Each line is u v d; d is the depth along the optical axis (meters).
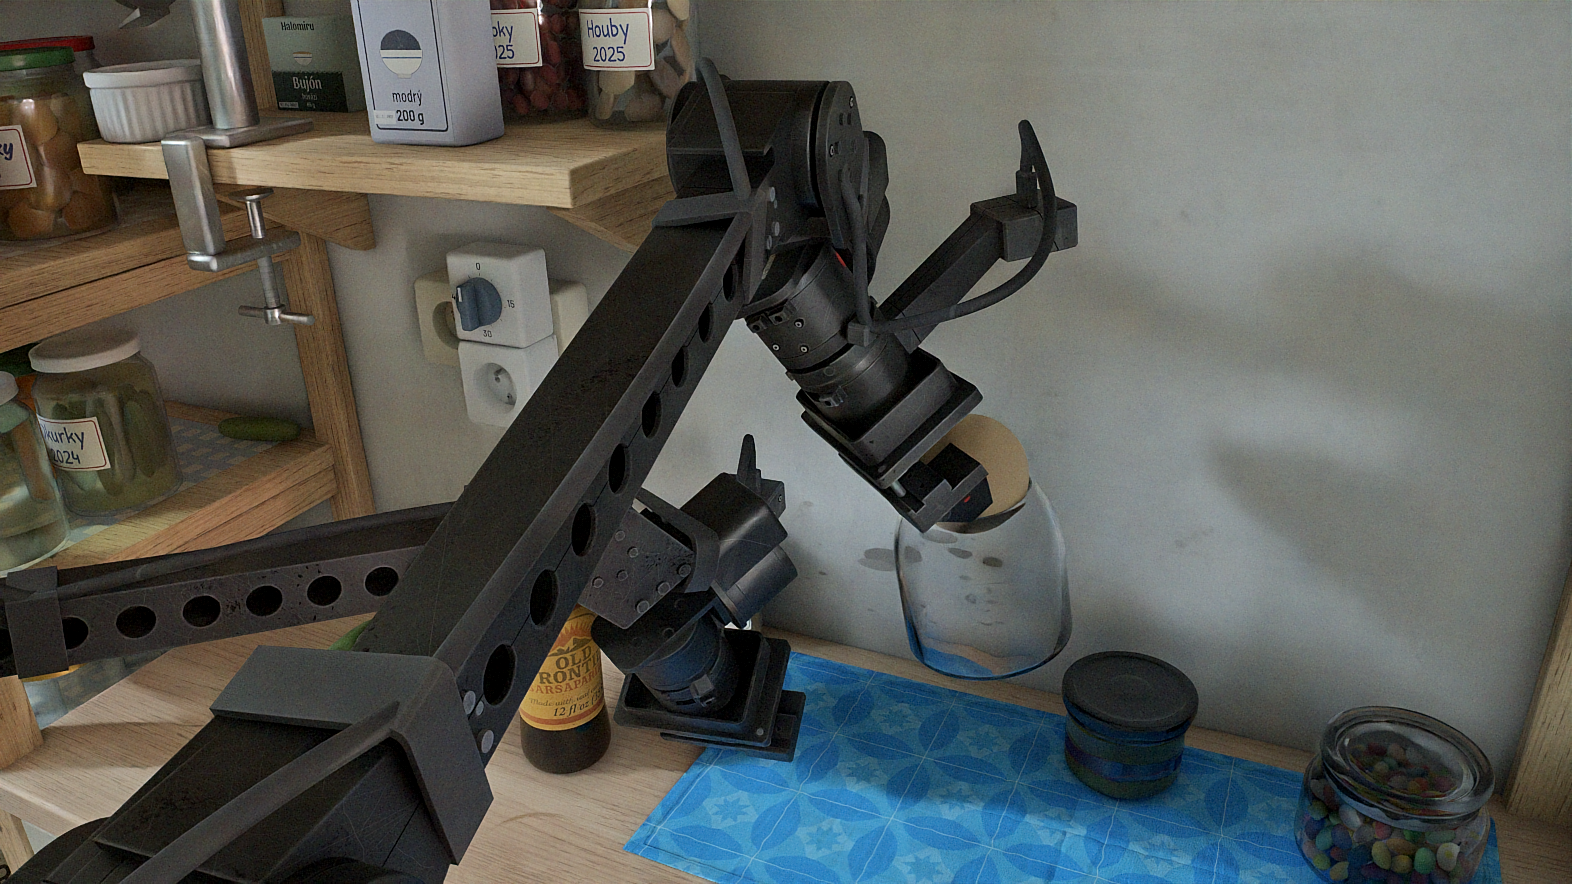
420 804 0.263
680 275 0.405
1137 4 0.646
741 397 0.866
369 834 0.245
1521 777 0.695
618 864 0.696
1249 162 0.652
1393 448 0.676
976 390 0.571
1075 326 0.733
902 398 0.570
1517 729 0.706
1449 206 0.616
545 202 0.619
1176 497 0.747
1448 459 0.665
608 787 0.761
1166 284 0.699
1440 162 0.610
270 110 0.891
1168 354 0.714
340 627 0.950
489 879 0.687
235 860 0.219
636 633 0.649
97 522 0.919
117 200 0.989
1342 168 0.632
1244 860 0.678
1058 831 0.703
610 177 0.641
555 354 0.872
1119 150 0.681
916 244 0.759
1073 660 0.827
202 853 0.204
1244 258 0.673
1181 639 0.784
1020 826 0.710
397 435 1.046
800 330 0.555
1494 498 0.661
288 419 1.105
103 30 1.016
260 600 0.552
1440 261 0.628
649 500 0.668
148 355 1.166
